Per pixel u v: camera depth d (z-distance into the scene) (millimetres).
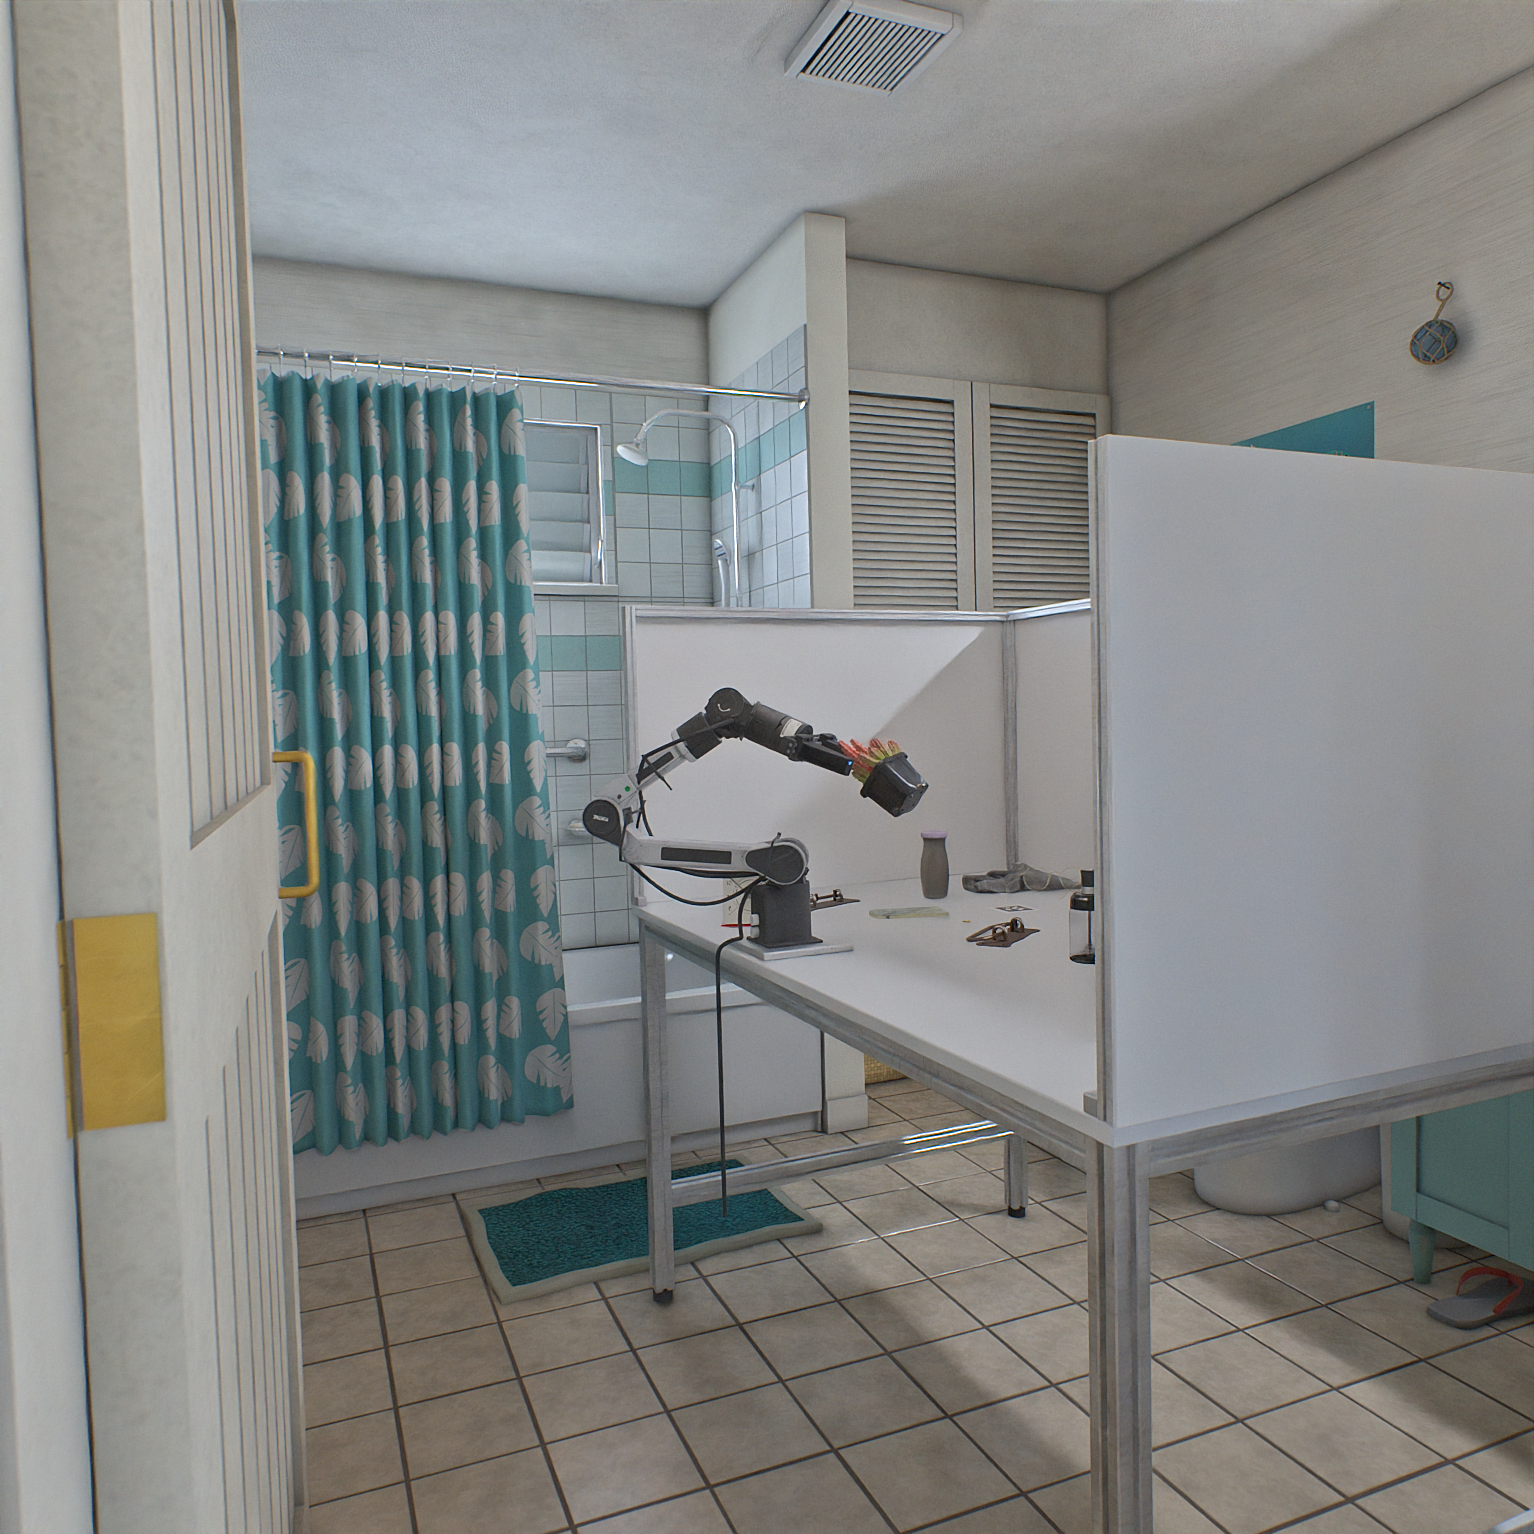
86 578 470
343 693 2605
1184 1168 1013
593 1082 2873
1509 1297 2088
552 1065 2780
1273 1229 2470
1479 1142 2070
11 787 400
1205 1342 2037
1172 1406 1853
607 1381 1966
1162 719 967
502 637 2681
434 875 2643
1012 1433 1794
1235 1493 1643
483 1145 2774
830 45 2216
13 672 411
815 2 2131
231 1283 784
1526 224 2432
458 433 2661
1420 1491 1637
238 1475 776
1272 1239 2423
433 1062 2698
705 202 2939
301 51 2241
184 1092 521
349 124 2515
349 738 2610
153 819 482
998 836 2564
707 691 2276
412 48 2241
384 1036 2658
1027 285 3547
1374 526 1060
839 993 1460
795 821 2362
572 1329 2138
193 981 568
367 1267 2407
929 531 3424
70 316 465
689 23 2184
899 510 3387
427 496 2634
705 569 3724
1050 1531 1577
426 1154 2723
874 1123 3181
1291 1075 1039
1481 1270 2173
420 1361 2043
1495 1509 1597
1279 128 2640
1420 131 2646
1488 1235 2053
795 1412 1863
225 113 1208
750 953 1714
